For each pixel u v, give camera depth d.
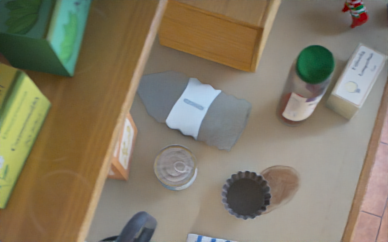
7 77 0.359
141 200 0.883
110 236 0.881
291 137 0.877
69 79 0.430
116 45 0.430
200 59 0.903
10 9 0.366
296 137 0.876
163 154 0.856
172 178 0.850
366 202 1.746
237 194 0.870
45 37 0.360
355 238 1.735
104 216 0.885
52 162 0.423
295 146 0.874
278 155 0.875
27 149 0.417
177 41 0.861
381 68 0.816
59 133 0.425
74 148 0.423
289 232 0.860
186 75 0.902
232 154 0.881
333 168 0.866
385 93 0.873
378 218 1.737
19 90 0.364
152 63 0.909
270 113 0.884
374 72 0.815
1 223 0.420
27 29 0.363
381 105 0.871
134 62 0.427
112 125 0.423
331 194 0.861
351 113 0.844
